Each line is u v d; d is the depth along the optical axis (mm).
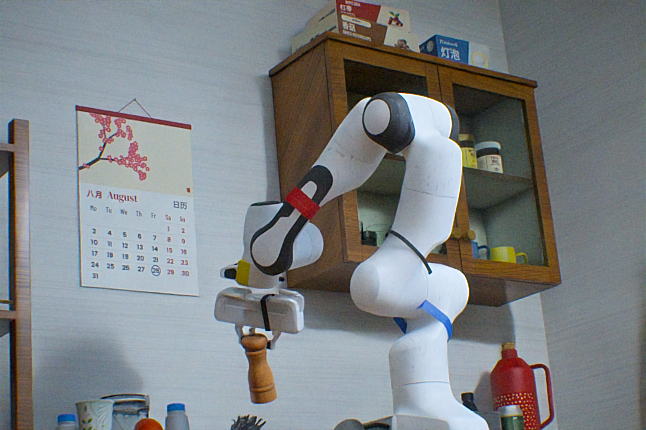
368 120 2388
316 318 3321
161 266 3084
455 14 4009
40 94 3034
